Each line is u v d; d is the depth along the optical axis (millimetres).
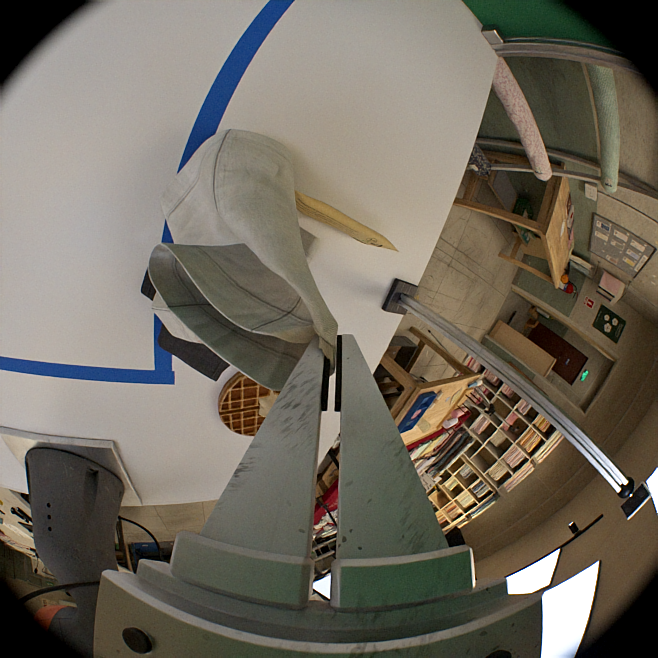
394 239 351
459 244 1864
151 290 218
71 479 197
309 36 130
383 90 205
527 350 2927
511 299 3289
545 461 2219
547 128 576
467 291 2340
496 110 716
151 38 62
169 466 376
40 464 163
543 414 205
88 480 235
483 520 2759
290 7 92
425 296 1997
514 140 873
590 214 920
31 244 110
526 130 531
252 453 54
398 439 58
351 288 364
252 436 441
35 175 78
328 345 85
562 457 2011
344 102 202
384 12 116
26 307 131
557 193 811
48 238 123
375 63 175
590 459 138
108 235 168
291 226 122
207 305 146
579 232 1264
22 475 166
